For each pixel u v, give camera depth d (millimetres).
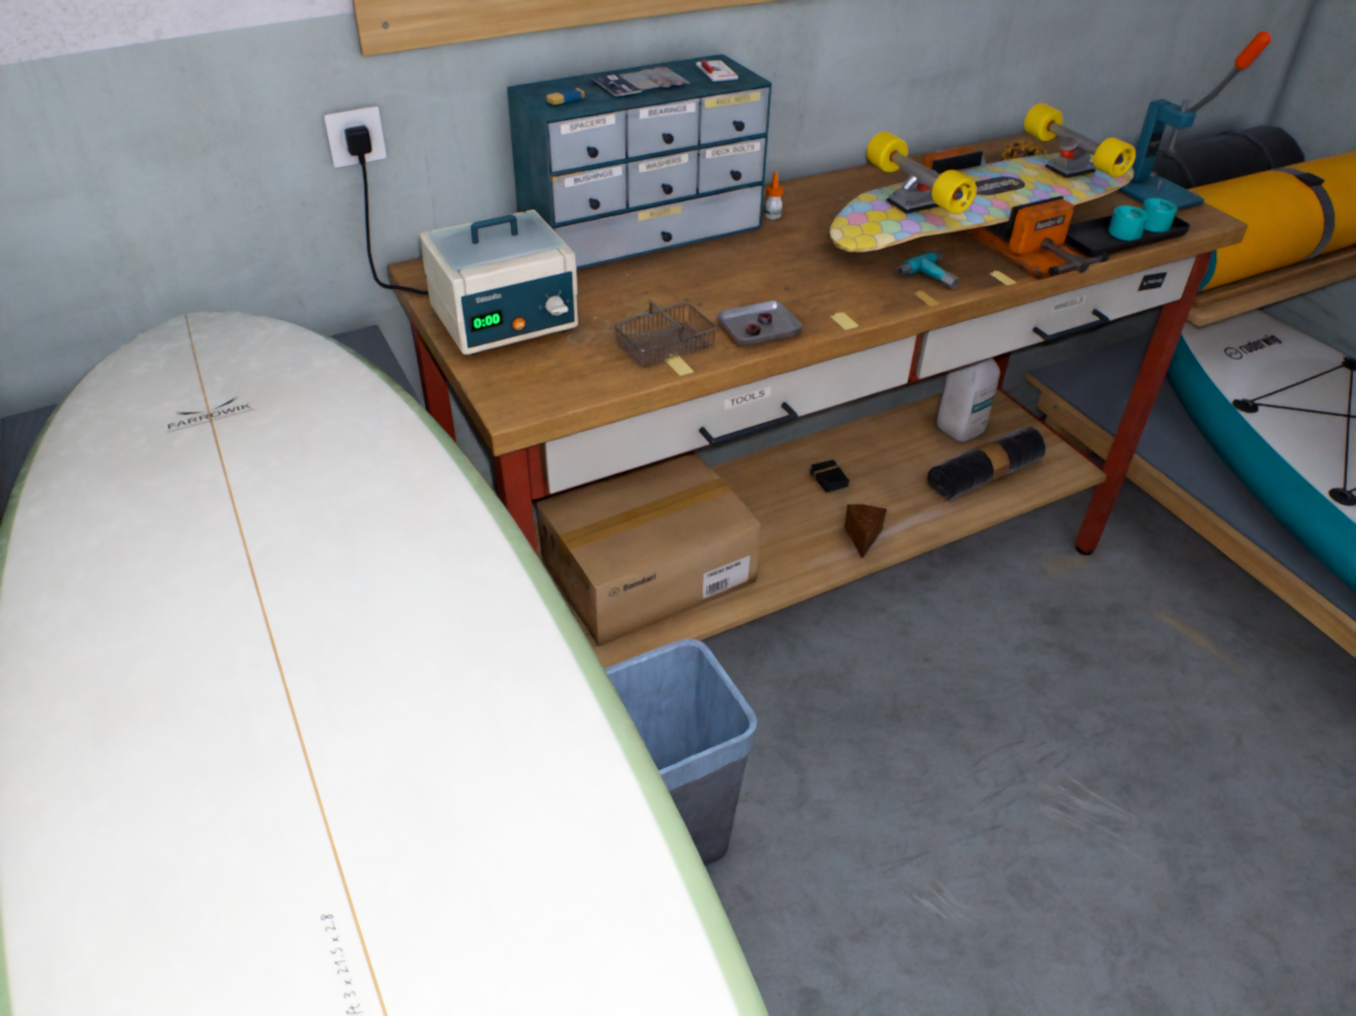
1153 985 1690
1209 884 1832
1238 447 2185
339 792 805
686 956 720
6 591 971
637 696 1756
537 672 905
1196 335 2401
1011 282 1683
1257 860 1869
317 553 1010
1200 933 1760
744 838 1896
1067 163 1829
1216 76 2397
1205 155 2324
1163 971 1708
